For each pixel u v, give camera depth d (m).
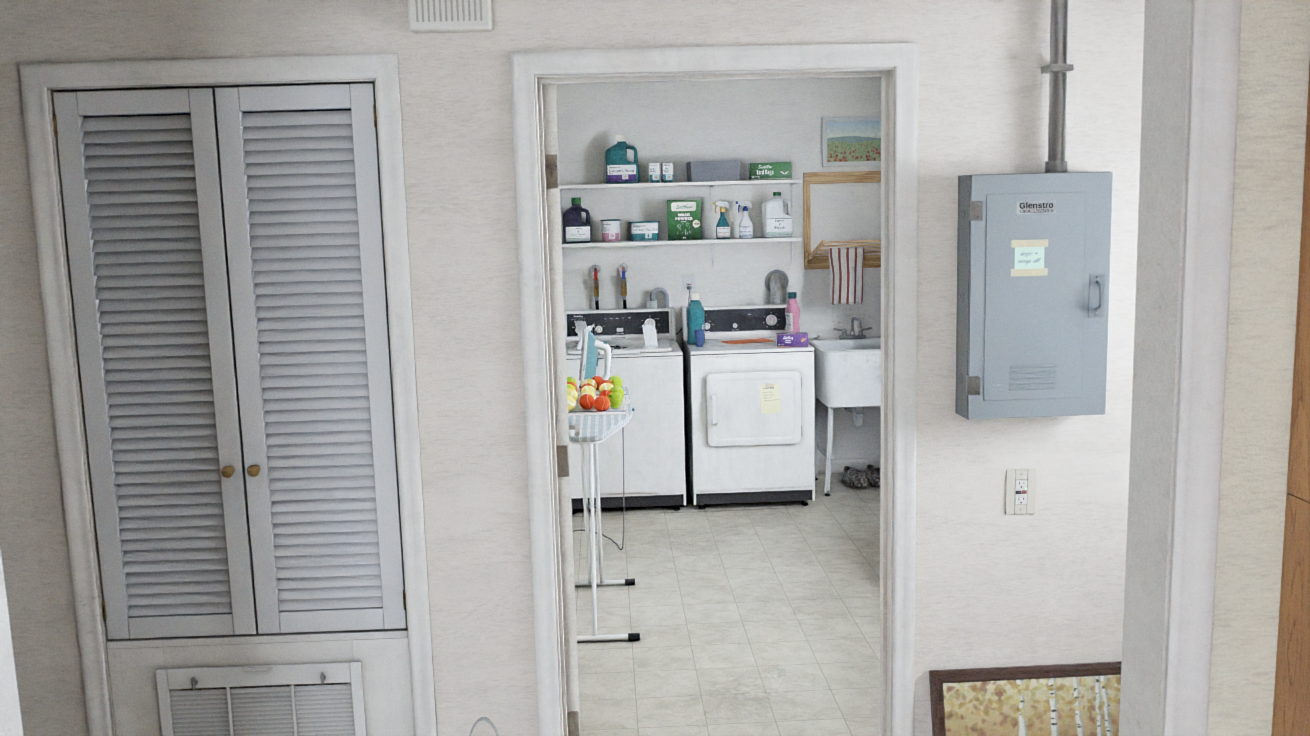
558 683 3.040
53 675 2.982
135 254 2.855
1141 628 1.597
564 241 6.725
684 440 6.962
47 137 2.774
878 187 6.928
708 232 6.922
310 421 2.938
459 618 3.008
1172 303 1.480
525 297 2.879
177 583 2.983
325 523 2.976
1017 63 2.862
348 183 2.841
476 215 2.857
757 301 6.997
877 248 6.707
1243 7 1.414
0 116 2.771
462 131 2.826
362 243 2.861
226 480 2.933
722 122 6.830
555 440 3.012
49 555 2.935
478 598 3.002
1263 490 1.508
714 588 5.065
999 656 3.091
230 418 2.910
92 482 2.918
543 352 2.906
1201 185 1.435
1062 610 3.080
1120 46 2.867
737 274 6.967
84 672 2.970
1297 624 1.490
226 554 2.969
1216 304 1.454
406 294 2.864
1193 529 1.501
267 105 2.802
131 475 2.934
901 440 2.982
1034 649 3.093
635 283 6.948
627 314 6.758
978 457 3.007
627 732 3.697
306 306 2.895
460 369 2.912
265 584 2.978
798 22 2.823
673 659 4.284
